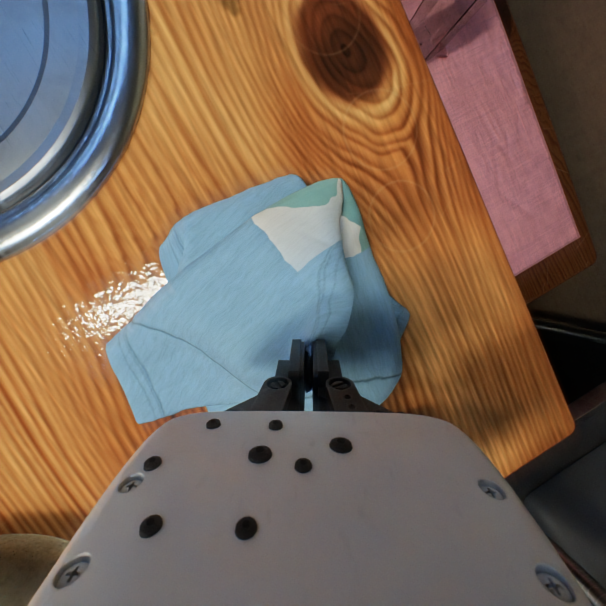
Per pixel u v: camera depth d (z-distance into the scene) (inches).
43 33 8.56
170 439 3.36
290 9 9.58
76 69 8.69
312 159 10.11
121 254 9.50
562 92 23.25
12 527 9.76
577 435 21.14
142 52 8.89
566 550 17.78
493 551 2.14
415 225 10.87
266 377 7.57
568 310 32.58
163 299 8.50
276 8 9.51
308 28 9.71
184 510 2.43
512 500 2.61
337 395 4.70
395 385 10.26
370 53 10.08
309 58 9.80
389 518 2.33
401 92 10.35
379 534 2.20
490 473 2.89
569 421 12.68
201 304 8.16
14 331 9.25
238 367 7.99
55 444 9.72
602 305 28.90
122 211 9.39
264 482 2.66
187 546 2.14
